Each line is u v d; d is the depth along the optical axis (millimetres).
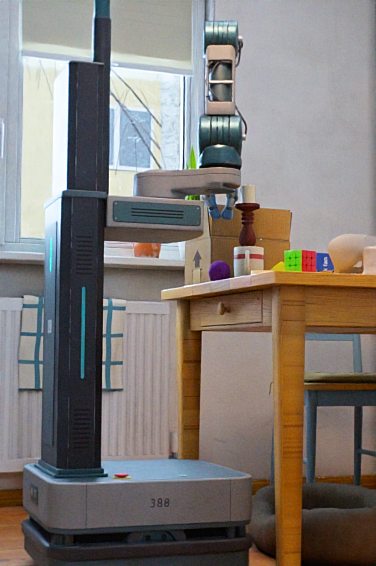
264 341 3982
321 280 2392
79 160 2413
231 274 2905
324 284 2394
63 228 2391
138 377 3677
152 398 3693
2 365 3499
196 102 4054
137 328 3690
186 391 3001
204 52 2569
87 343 2375
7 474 3574
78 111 2421
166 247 3977
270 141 4051
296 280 2367
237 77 4016
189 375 3007
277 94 4077
